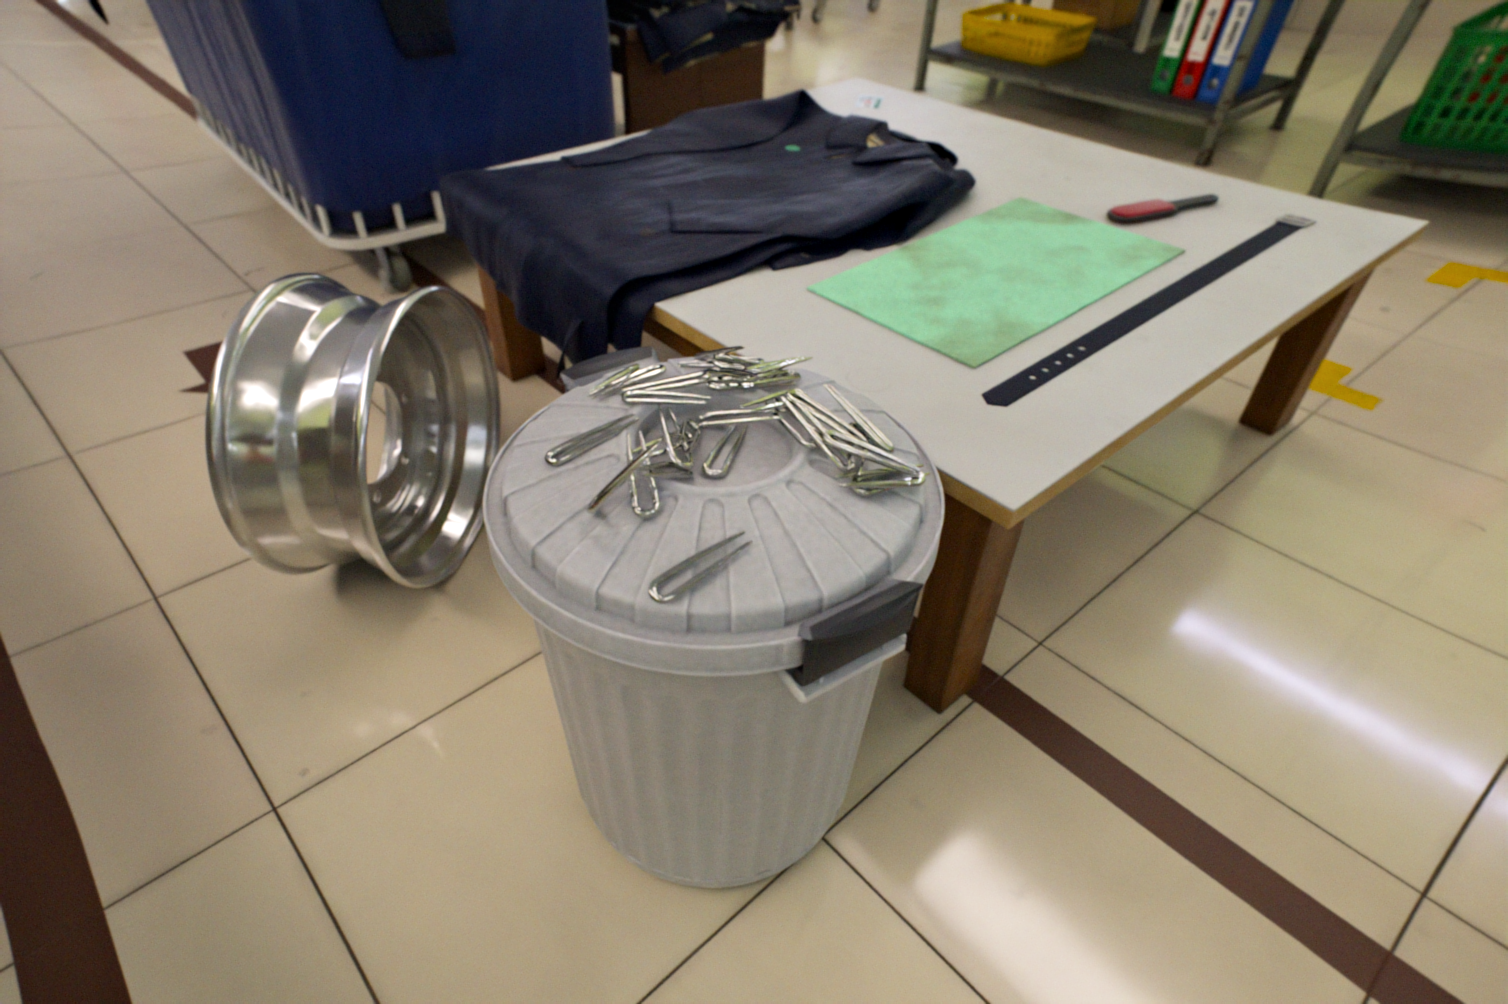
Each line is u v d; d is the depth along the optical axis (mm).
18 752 1225
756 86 2862
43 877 1096
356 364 1189
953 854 1120
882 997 991
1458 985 1040
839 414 904
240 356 1197
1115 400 1166
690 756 851
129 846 1121
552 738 1240
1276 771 1228
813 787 956
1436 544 1595
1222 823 1165
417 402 1543
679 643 714
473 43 2065
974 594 1127
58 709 1276
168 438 1772
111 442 1760
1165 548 1573
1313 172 3028
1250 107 3110
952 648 1193
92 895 1077
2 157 2845
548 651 875
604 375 989
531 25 2127
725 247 1453
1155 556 1556
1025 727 1270
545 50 2176
